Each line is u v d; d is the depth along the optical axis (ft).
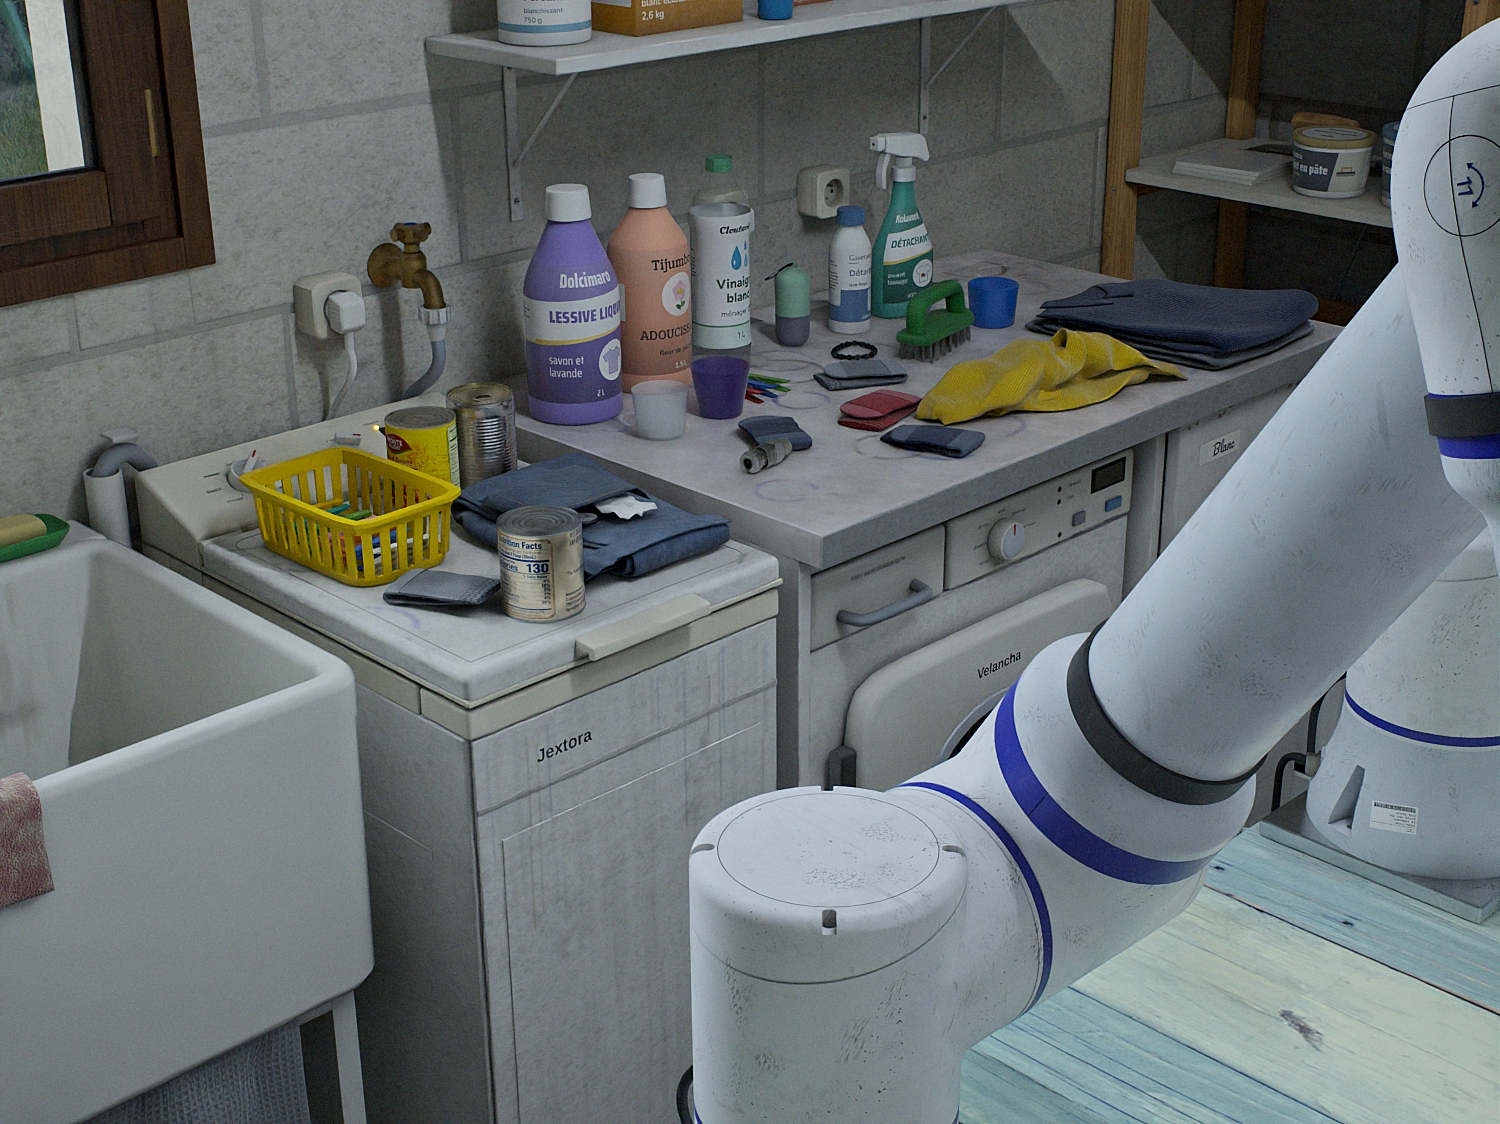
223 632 6.496
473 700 6.084
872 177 9.797
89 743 7.222
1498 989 5.094
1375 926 5.360
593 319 7.795
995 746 4.034
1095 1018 4.994
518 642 6.263
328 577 6.743
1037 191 10.720
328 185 7.672
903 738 7.617
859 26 8.309
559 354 7.824
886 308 9.265
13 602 6.880
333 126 7.619
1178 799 3.836
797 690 7.173
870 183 9.790
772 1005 3.678
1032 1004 4.040
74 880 5.572
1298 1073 4.788
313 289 7.598
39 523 6.971
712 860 3.787
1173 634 3.655
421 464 7.144
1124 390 8.298
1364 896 5.494
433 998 6.720
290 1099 6.402
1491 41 2.577
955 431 7.671
